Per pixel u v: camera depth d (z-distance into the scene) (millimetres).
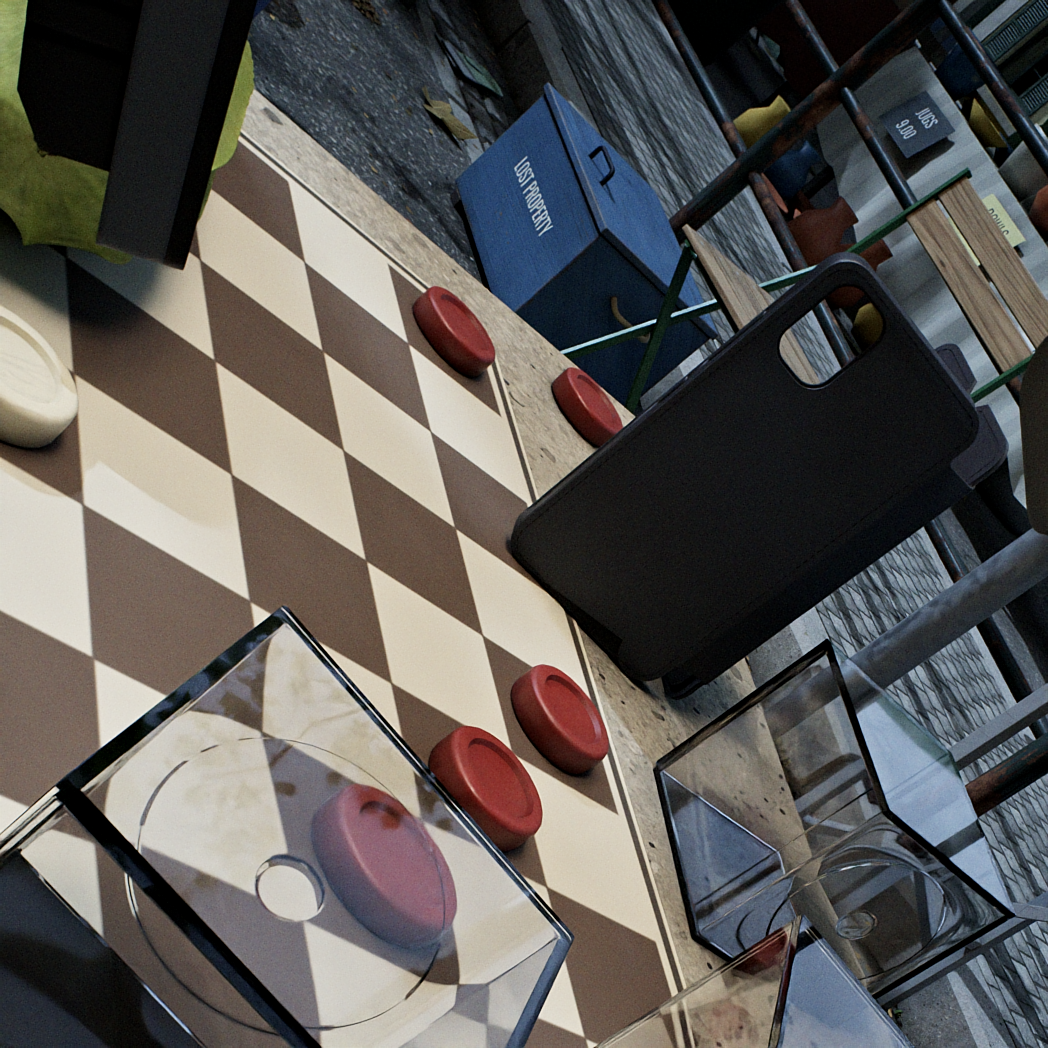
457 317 641
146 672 375
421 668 481
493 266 3192
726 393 543
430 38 3923
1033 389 165
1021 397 167
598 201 3054
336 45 3316
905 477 556
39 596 360
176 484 429
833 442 550
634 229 3163
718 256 2791
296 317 545
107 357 436
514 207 3212
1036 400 164
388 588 492
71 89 118
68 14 112
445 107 3657
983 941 2675
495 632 535
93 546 385
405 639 483
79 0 111
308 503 481
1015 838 3690
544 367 725
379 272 627
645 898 516
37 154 390
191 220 124
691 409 547
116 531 396
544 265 3089
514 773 471
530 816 461
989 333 2854
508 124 4096
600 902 491
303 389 520
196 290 498
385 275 631
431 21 4016
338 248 608
